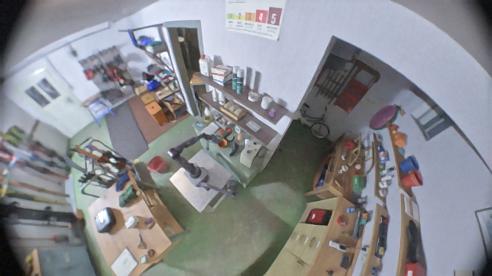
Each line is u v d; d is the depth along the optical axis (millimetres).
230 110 1155
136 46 1654
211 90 1423
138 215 862
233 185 672
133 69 2601
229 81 997
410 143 868
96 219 633
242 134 1521
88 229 918
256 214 1704
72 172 1303
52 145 1103
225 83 977
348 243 827
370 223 858
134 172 1618
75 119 1711
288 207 1815
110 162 1166
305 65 600
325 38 440
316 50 507
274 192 1951
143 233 779
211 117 1634
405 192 629
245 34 685
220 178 1249
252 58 791
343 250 752
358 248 762
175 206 1580
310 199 1924
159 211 1342
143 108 2733
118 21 1510
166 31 1208
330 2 317
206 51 1031
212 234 1442
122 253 601
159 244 764
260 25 583
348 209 1021
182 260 1143
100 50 1568
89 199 1190
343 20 339
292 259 1004
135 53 2377
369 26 289
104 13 608
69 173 1263
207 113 1538
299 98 769
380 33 277
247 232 1526
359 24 309
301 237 1174
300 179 2144
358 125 2133
